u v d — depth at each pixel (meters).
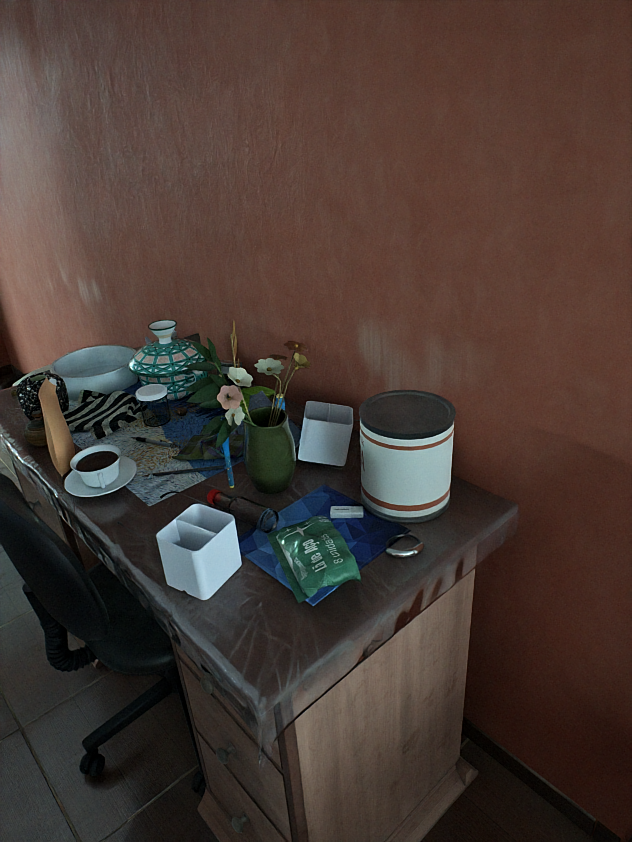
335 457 1.293
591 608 1.131
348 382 1.426
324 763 1.028
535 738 1.384
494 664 1.398
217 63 1.367
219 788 1.351
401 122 1.060
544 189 0.914
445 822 1.401
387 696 1.104
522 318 1.021
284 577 1.019
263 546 1.091
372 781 1.178
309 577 0.958
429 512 1.121
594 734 1.241
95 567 1.597
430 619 1.121
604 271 0.891
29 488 1.774
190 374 1.575
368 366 1.353
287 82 1.228
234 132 1.409
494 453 1.172
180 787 1.509
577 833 1.364
